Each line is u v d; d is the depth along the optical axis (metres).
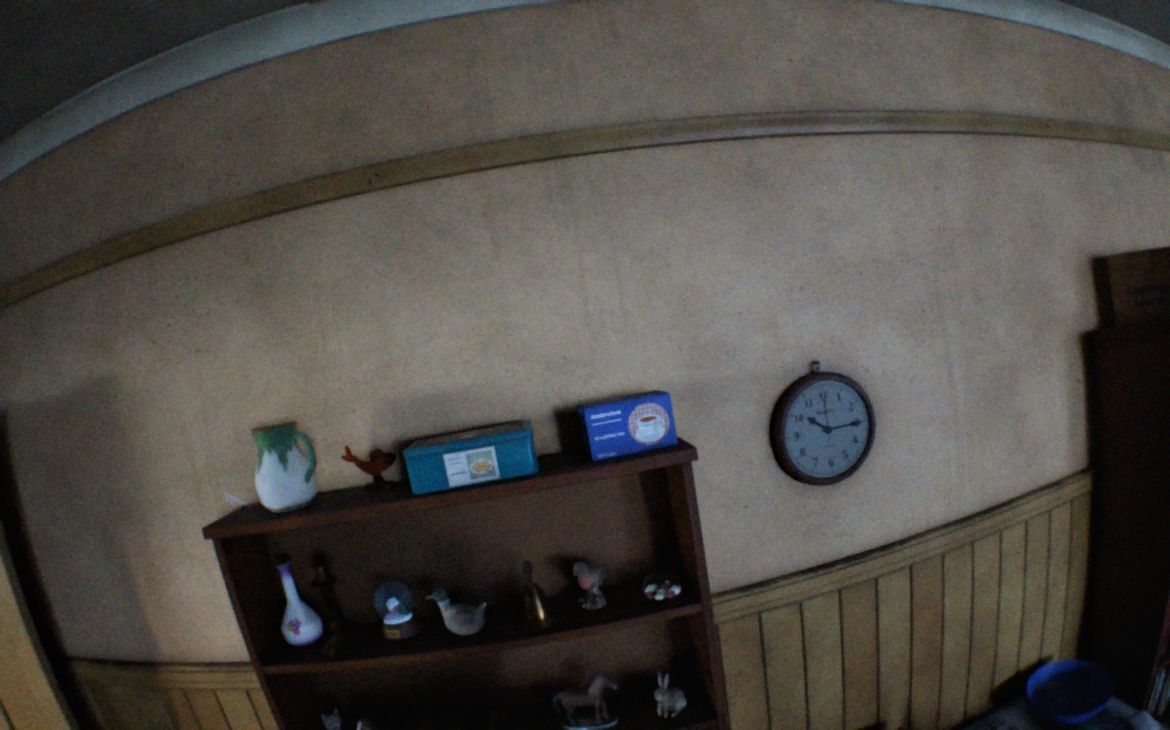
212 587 1.032
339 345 1.055
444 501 0.888
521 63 1.077
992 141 1.214
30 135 0.880
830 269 1.166
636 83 1.106
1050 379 1.254
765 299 1.151
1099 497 1.266
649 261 1.121
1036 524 1.251
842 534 1.190
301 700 0.967
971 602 1.237
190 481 1.022
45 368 0.960
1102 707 0.971
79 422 0.979
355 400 1.063
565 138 1.074
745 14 1.128
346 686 1.044
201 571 1.028
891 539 1.207
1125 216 1.287
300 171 1.032
